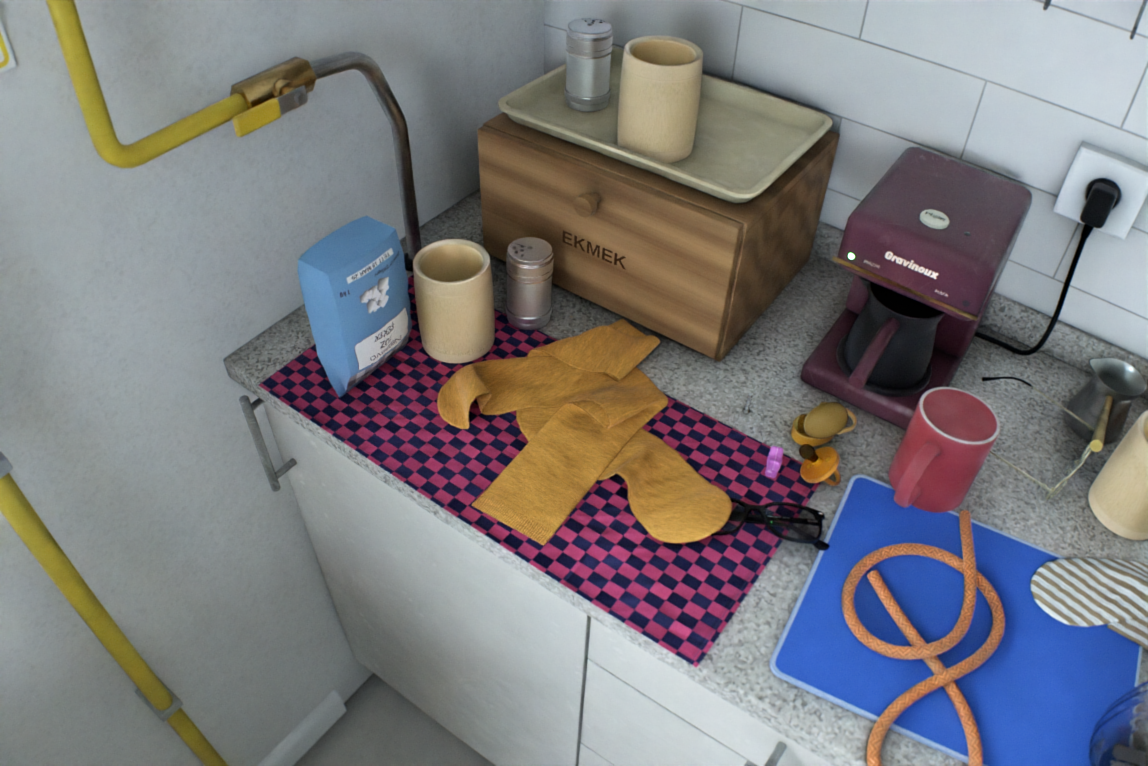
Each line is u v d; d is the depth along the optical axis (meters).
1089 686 0.663
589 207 0.883
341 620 1.401
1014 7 0.784
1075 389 0.936
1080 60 0.773
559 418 0.880
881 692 0.666
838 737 0.643
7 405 0.733
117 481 0.887
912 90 0.905
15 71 0.608
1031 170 0.872
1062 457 0.859
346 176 0.984
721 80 1.011
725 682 0.679
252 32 0.784
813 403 0.912
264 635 1.250
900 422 0.877
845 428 0.866
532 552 0.766
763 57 0.994
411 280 1.050
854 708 0.656
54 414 0.783
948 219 0.771
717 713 0.782
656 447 0.852
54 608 0.878
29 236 0.684
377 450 0.849
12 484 0.713
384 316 0.849
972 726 0.631
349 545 1.137
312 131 0.909
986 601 0.728
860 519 0.795
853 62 0.928
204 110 0.731
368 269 0.802
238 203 0.868
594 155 0.910
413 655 1.263
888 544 0.774
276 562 1.199
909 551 0.758
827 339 0.943
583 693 0.962
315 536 1.209
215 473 1.016
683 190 0.863
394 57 0.959
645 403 0.882
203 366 0.927
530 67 1.183
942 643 0.675
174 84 0.740
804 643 0.700
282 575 1.225
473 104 1.118
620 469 0.808
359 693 1.580
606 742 0.998
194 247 0.845
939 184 0.825
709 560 0.763
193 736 1.103
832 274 1.081
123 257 0.777
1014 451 0.865
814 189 0.975
